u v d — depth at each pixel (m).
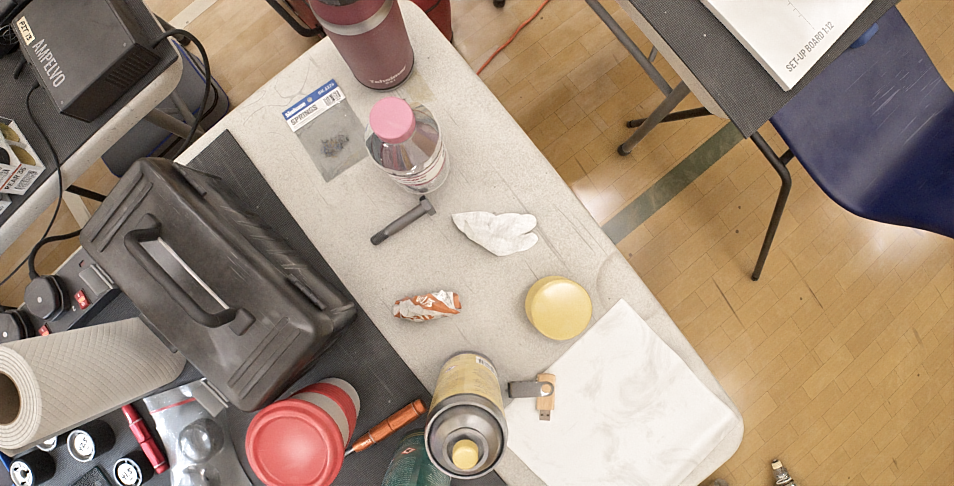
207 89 0.662
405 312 0.537
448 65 0.579
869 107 0.882
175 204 0.415
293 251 0.536
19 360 0.335
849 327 1.308
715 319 1.308
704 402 0.565
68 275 0.530
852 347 1.306
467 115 0.577
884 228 1.319
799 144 0.863
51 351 0.368
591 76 1.328
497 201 0.573
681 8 0.579
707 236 1.315
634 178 1.319
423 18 0.581
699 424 0.558
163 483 0.555
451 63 0.579
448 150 0.575
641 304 0.570
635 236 1.314
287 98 0.576
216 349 0.411
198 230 0.415
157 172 0.417
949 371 1.305
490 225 0.569
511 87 1.326
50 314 0.508
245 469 0.557
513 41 1.331
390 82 0.547
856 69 0.879
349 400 0.511
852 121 0.879
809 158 0.864
